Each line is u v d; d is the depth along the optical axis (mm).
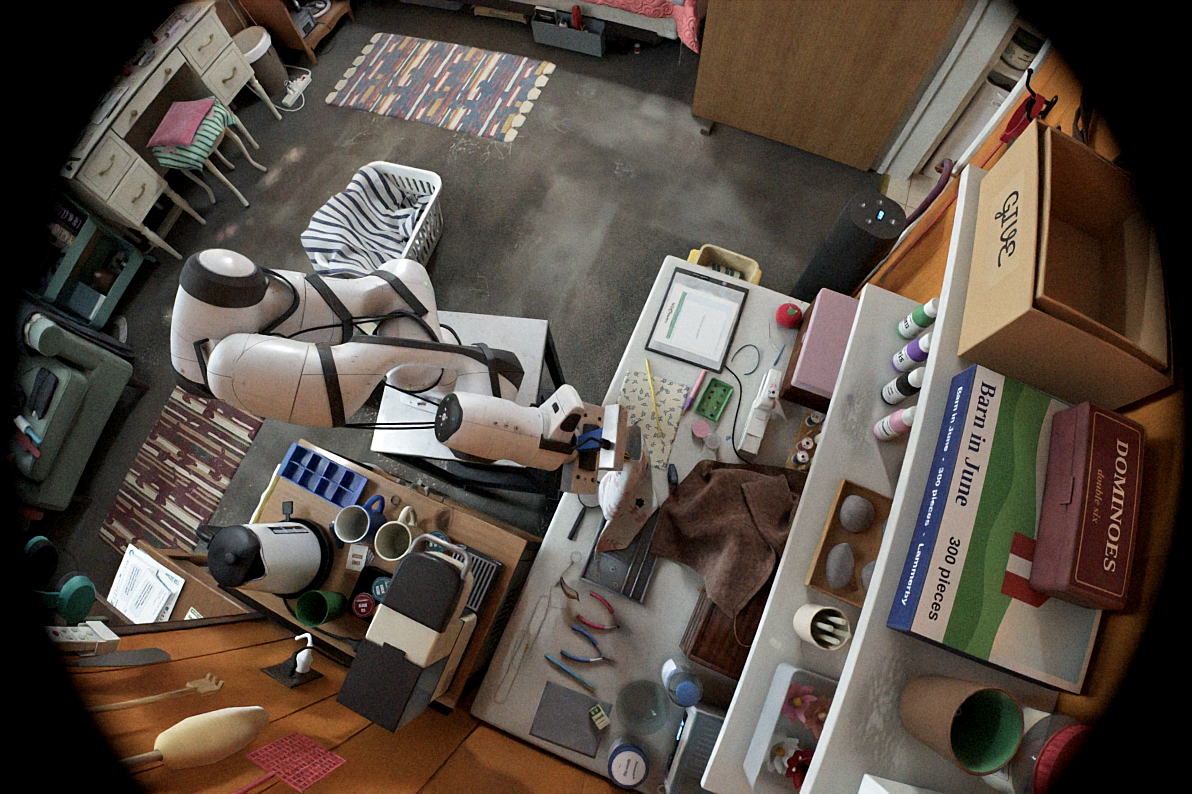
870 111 1971
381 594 1040
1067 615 388
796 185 2263
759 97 2140
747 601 957
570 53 2540
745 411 1226
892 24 1605
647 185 2288
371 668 775
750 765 669
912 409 693
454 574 814
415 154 2394
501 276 2190
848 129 2098
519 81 2492
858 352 824
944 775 399
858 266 1238
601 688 1075
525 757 1000
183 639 814
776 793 657
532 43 2573
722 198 2256
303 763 599
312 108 2523
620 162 2329
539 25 2413
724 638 946
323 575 1079
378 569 1077
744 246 2185
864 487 748
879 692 423
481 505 1929
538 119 2420
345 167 2395
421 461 1455
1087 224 519
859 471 773
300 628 1063
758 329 1282
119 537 1937
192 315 595
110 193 1802
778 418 1219
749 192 2260
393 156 2397
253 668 850
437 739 918
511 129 2404
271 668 874
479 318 1294
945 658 427
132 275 2148
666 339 1276
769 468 1176
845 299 1159
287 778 552
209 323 604
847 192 2246
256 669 852
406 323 869
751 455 1179
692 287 1313
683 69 2481
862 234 1148
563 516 1176
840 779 405
